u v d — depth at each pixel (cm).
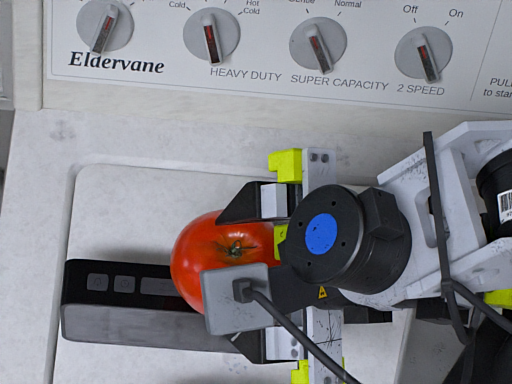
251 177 95.3
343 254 55.5
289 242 58.8
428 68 90.0
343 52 91.2
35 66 92.9
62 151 94.9
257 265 56.3
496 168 56.3
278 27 90.4
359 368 87.8
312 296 60.0
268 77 93.7
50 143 95.2
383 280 57.7
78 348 87.2
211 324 56.3
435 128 96.6
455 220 55.7
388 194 56.1
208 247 74.9
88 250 90.9
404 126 96.6
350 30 90.4
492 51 91.2
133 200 93.1
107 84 94.8
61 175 93.9
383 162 96.4
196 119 96.8
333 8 89.1
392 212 55.6
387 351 88.6
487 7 88.6
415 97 94.5
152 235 91.8
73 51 92.6
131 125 96.5
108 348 87.3
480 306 54.1
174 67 93.3
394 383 86.8
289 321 51.3
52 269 90.1
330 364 50.8
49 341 87.6
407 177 58.6
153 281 80.9
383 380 87.5
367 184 96.1
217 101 95.5
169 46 92.0
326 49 90.2
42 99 96.0
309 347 51.0
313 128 97.1
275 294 57.1
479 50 91.2
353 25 90.1
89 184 93.6
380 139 97.4
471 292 54.1
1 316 88.1
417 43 88.7
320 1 88.7
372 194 55.1
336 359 69.5
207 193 93.9
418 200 58.2
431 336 87.5
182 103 95.8
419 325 87.8
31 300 88.8
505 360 82.1
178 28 90.8
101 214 92.4
